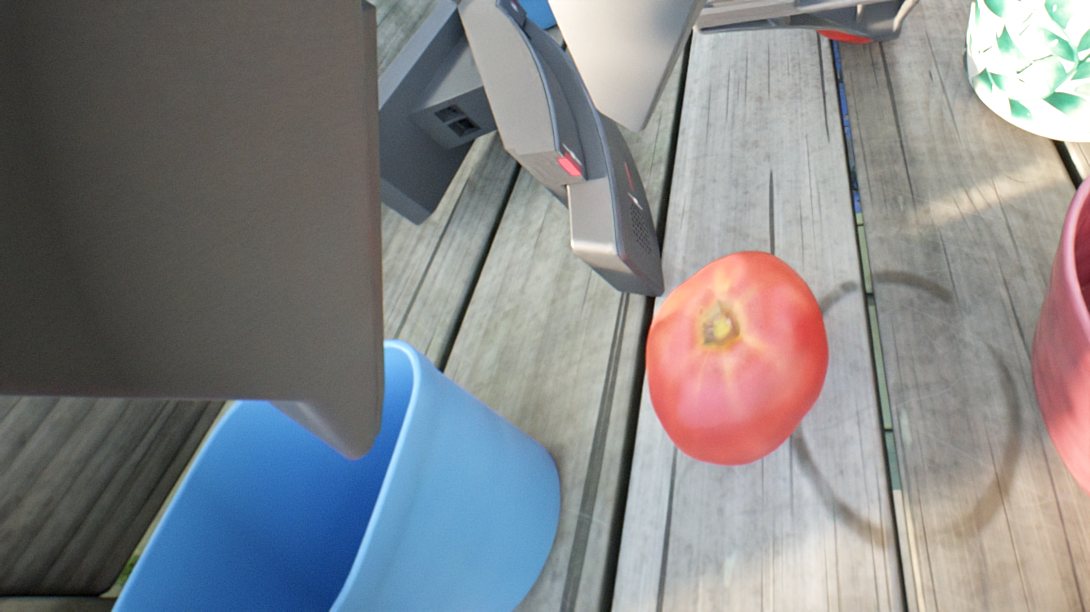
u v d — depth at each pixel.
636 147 0.310
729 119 0.309
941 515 0.172
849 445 0.190
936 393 0.195
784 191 0.267
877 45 0.323
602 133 0.260
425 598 0.136
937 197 0.247
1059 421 0.160
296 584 0.153
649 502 0.191
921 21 0.329
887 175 0.261
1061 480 0.171
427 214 0.290
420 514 0.135
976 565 0.162
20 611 0.181
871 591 0.163
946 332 0.207
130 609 0.123
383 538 0.123
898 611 0.159
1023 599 0.155
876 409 0.196
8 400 0.195
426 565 0.135
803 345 0.173
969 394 0.192
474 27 0.303
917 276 0.224
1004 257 0.222
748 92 0.320
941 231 0.235
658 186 0.288
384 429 0.180
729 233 0.258
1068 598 0.153
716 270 0.195
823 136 0.285
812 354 0.174
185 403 0.241
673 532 0.184
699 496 0.189
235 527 0.145
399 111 0.279
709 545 0.179
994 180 0.246
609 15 0.112
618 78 0.117
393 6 0.389
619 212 0.226
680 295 0.190
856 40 0.304
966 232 0.233
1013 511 0.168
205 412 0.247
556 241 0.278
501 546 0.161
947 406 0.191
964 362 0.199
